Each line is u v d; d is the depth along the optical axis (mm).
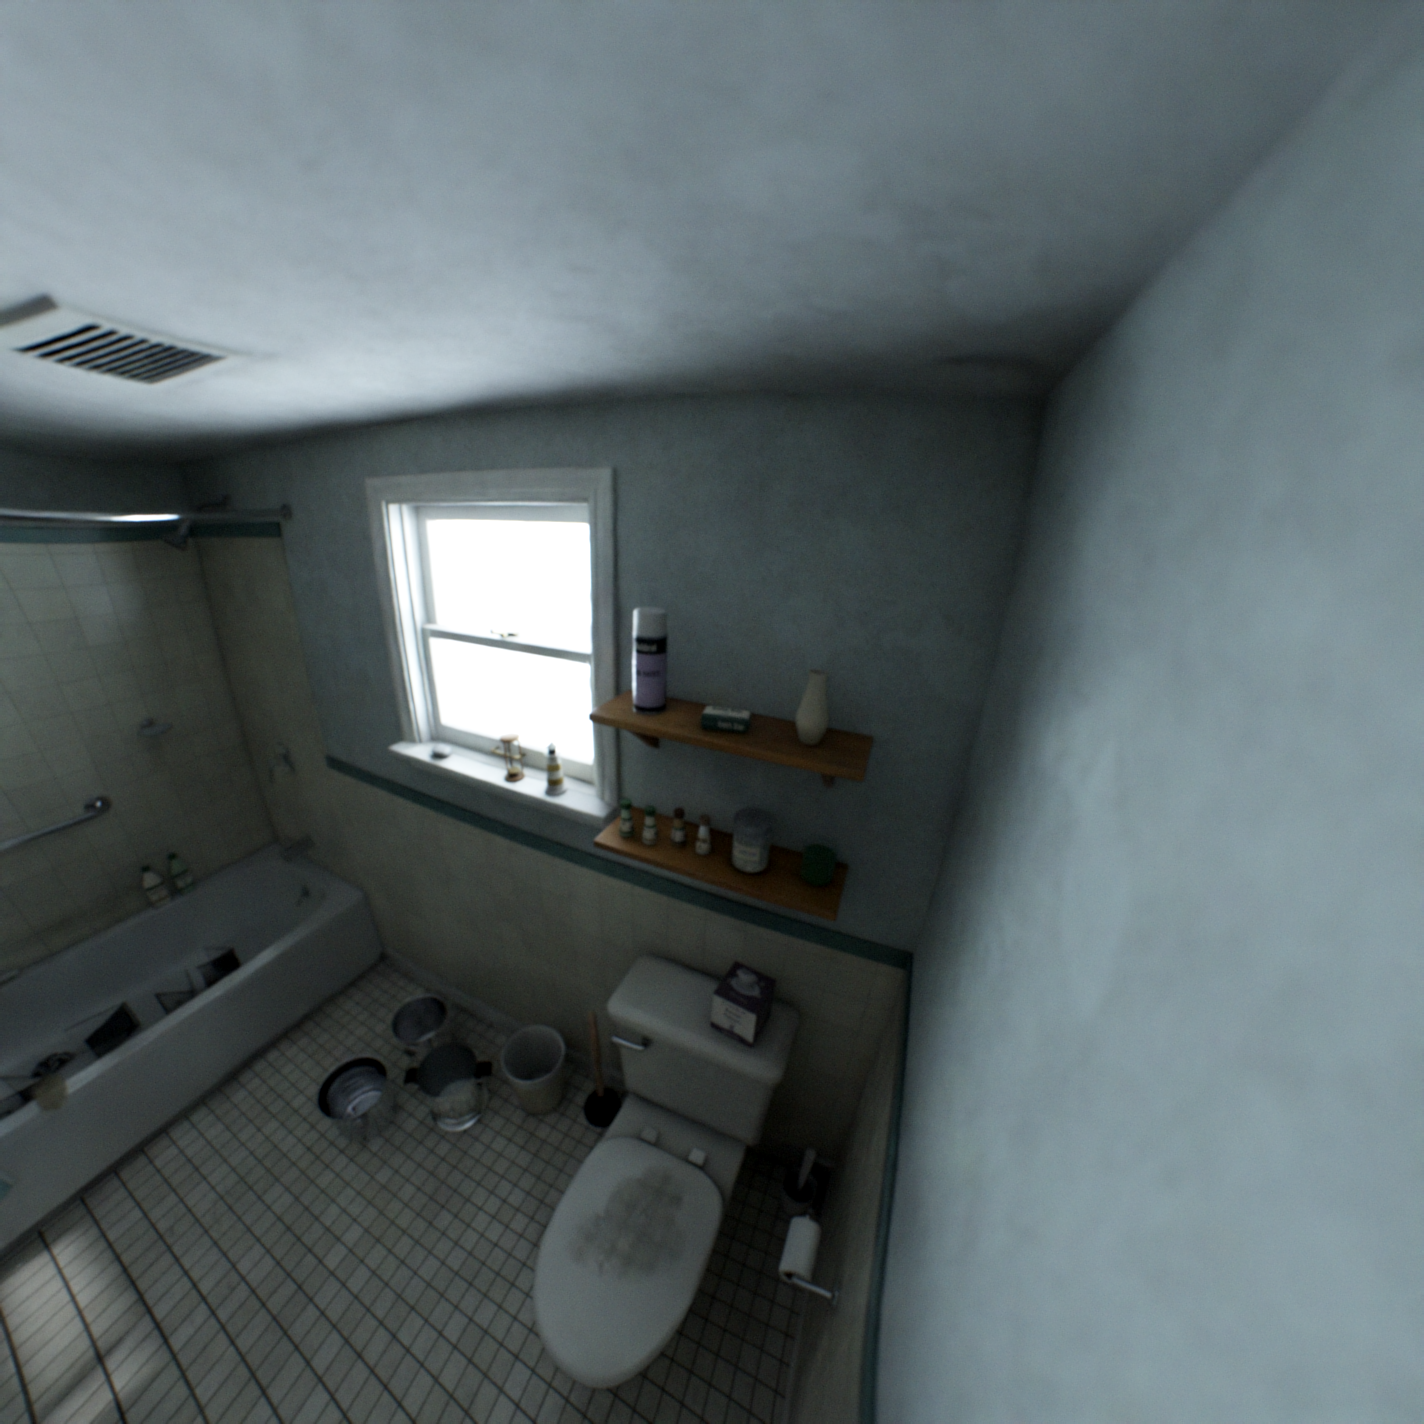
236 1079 1512
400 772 1584
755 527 905
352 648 1482
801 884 988
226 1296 1050
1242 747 193
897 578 841
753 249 367
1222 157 218
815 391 792
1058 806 414
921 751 920
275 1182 1258
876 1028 1164
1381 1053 115
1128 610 336
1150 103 195
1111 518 388
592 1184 1060
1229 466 225
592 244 365
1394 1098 112
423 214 310
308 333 522
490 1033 1850
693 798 1154
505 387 841
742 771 1081
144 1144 1292
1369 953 122
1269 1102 140
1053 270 338
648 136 242
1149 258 299
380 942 2077
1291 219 199
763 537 905
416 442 1135
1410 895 115
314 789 1871
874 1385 443
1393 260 153
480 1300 1085
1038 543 635
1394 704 127
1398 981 115
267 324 483
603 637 1089
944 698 874
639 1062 1242
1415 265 147
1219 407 236
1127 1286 178
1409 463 134
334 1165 1326
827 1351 682
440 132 234
